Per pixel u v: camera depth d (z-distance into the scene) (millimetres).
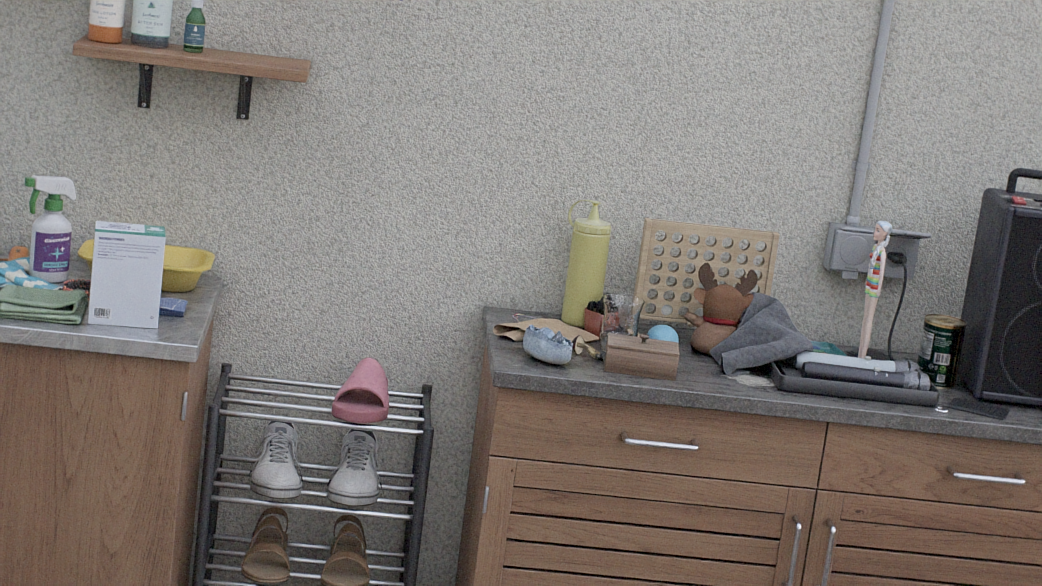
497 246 4014
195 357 3490
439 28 3907
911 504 3704
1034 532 3731
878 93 3970
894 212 4046
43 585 3590
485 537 3669
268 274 4000
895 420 3643
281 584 4151
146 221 3961
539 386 3589
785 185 4020
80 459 3541
